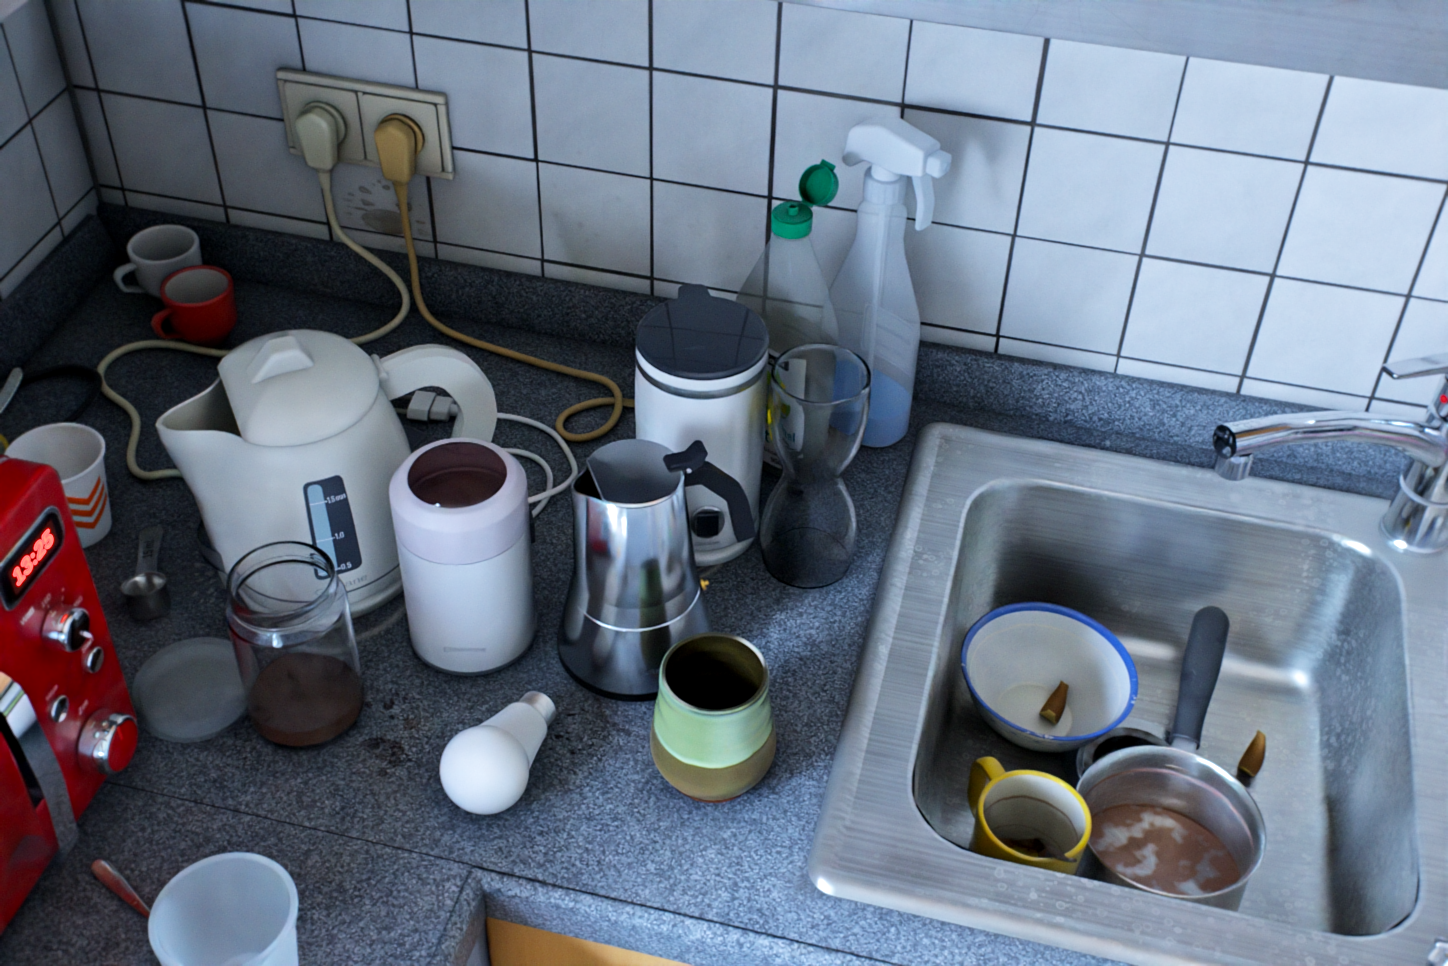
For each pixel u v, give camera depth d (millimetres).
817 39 1301
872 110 1329
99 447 1297
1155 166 1300
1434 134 1231
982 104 1302
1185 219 1324
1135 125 1282
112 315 1533
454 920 1071
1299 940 1071
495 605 1176
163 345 1495
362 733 1181
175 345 1494
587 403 1447
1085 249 1363
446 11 1366
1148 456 1422
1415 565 1327
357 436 1184
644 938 1086
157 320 1450
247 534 1202
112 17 1451
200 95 1483
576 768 1162
